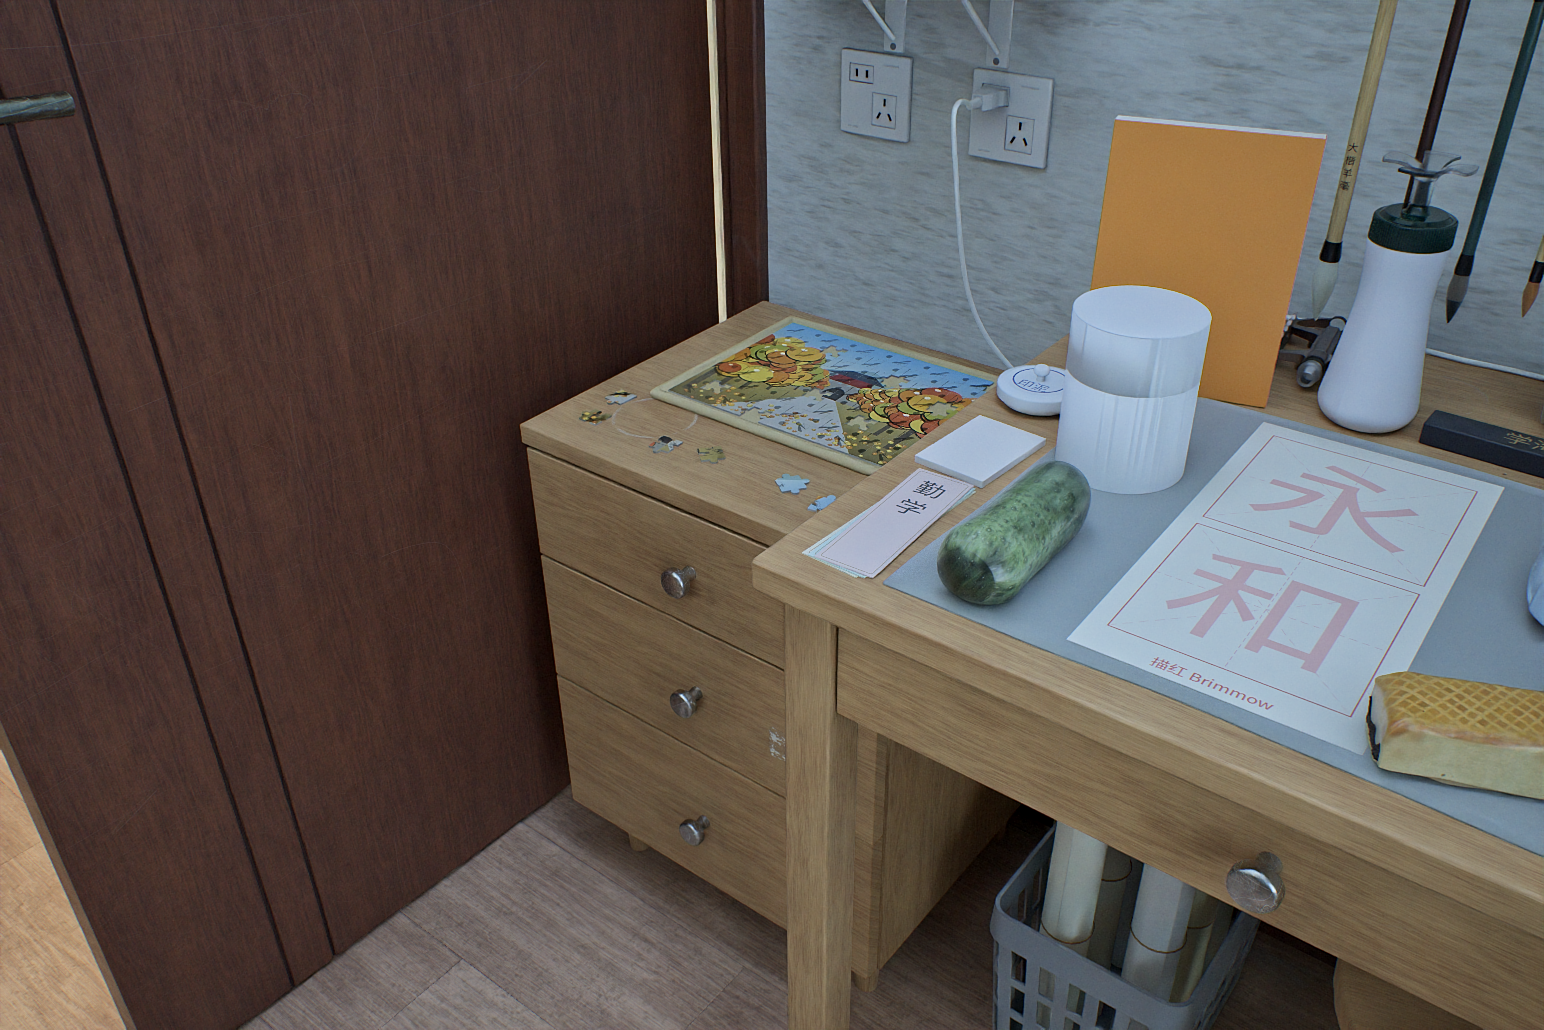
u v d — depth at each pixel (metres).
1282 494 0.899
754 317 1.513
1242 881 0.695
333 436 1.246
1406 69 1.036
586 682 1.430
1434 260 0.901
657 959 1.491
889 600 0.806
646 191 1.460
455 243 1.279
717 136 2.685
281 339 1.167
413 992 1.458
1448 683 0.665
